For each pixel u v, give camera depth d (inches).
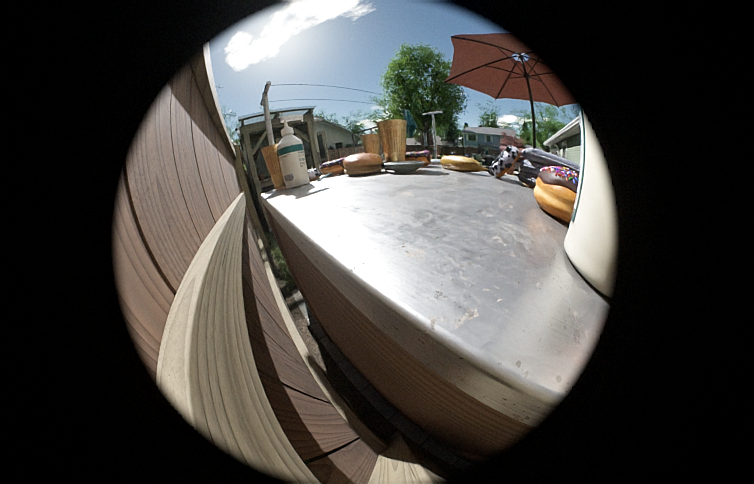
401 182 9.31
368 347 6.42
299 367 14.40
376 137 21.71
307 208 6.85
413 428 14.54
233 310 5.26
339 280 3.38
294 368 12.48
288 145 12.61
